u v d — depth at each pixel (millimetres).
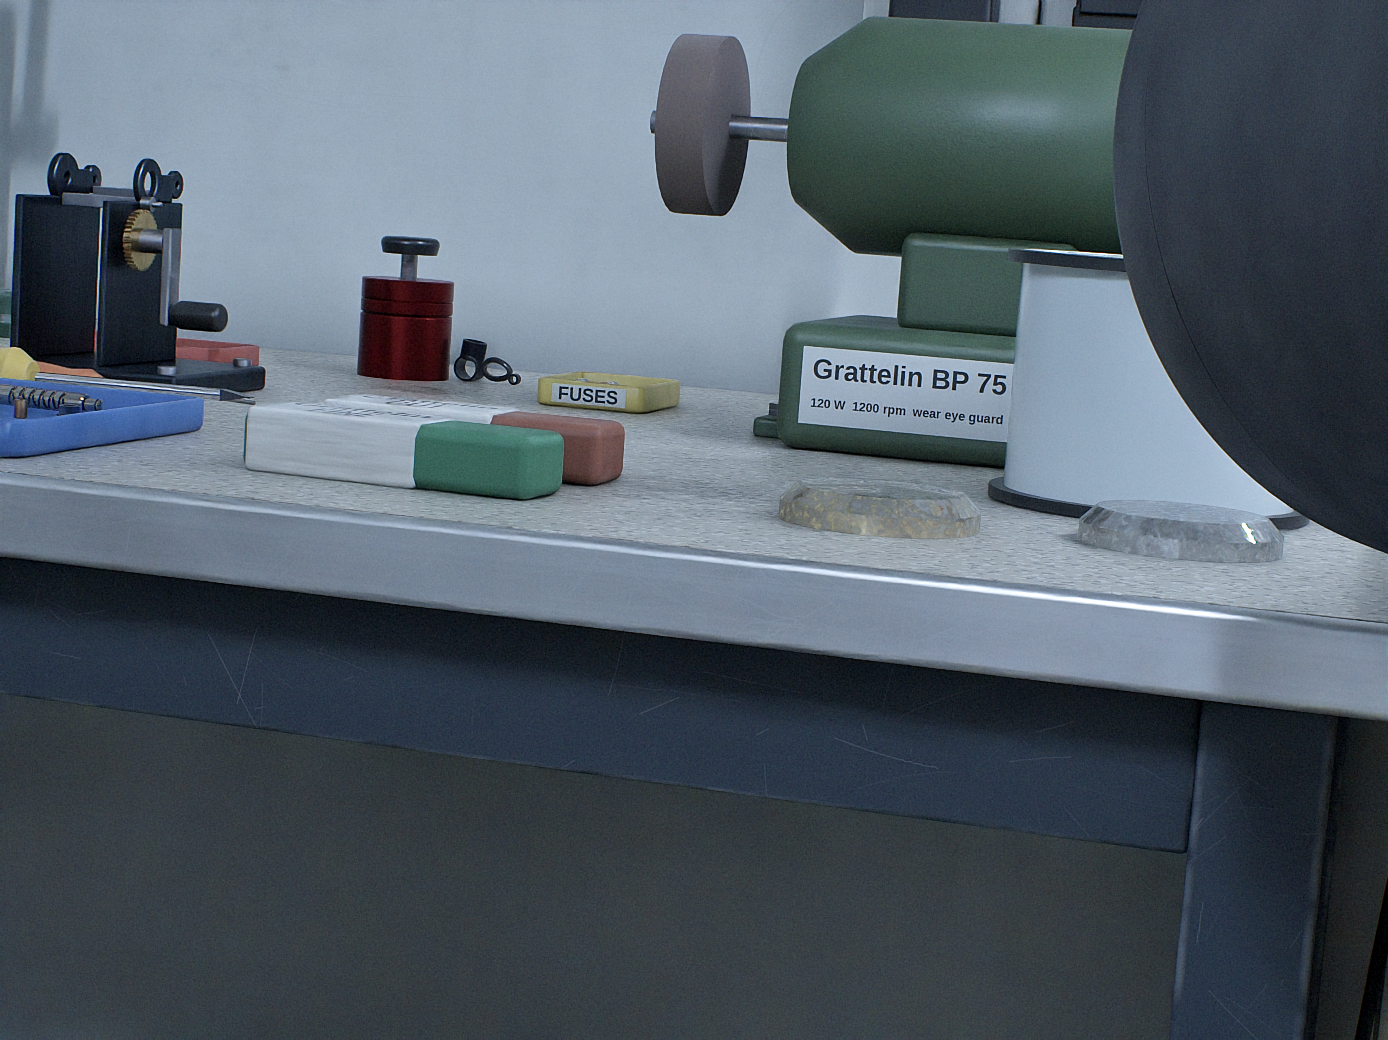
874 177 987
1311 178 375
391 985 1367
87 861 1411
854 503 753
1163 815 700
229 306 1353
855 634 682
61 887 1417
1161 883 1247
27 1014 1432
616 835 1323
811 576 684
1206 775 687
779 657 725
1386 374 367
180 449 847
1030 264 856
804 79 1009
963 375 970
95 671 787
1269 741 682
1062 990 1266
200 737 1384
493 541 708
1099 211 968
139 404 914
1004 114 969
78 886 1414
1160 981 1252
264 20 1331
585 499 789
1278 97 387
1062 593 667
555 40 1288
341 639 762
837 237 1024
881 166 984
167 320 1034
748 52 1261
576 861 1331
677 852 1315
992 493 870
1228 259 412
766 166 1265
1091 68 967
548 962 1341
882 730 719
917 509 752
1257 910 687
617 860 1324
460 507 749
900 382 976
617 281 1292
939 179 980
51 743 1410
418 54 1309
